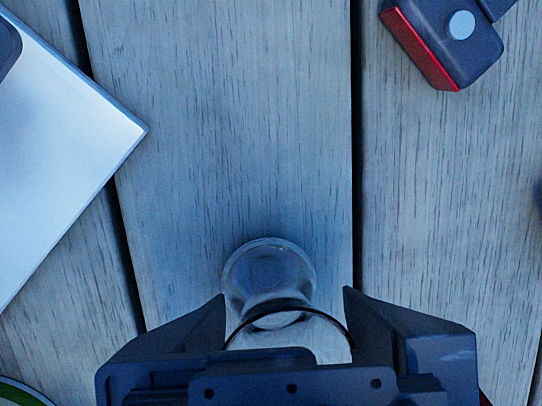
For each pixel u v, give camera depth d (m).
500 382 0.307
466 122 0.236
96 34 0.201
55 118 0.202
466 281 0.273
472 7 0.188
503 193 0.254
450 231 0.259
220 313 0.176
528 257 0.272
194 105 0.217
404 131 0.234
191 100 0.216
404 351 0.114
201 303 0.257
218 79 0.214
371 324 0.142
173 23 0.203
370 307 0.147
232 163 0.229
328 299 0.266
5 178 0.209
